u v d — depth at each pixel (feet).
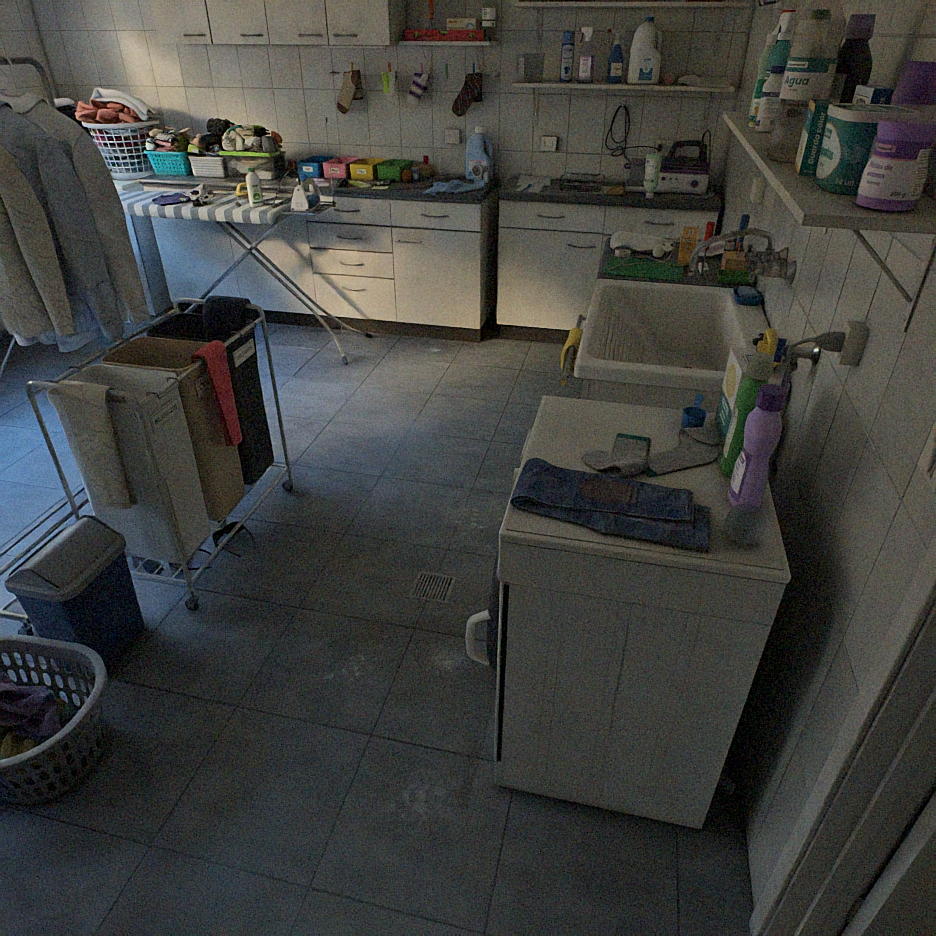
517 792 5.754
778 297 6.786
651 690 4.700
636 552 4.115
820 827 3.926
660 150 12.426
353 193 12.634
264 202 12.428
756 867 5.048
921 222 3.107
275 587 7.856
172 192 13.184
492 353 13.521
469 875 5.185
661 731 4.893
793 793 4.464
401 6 12.132
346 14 11.742
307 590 7.817
